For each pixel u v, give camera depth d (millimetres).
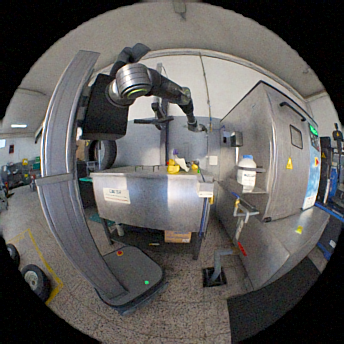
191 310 252
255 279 274
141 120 840
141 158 1489
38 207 876
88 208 1489
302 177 335
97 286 163
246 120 608
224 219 1063
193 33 476
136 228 975
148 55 1079
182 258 750
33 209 717
